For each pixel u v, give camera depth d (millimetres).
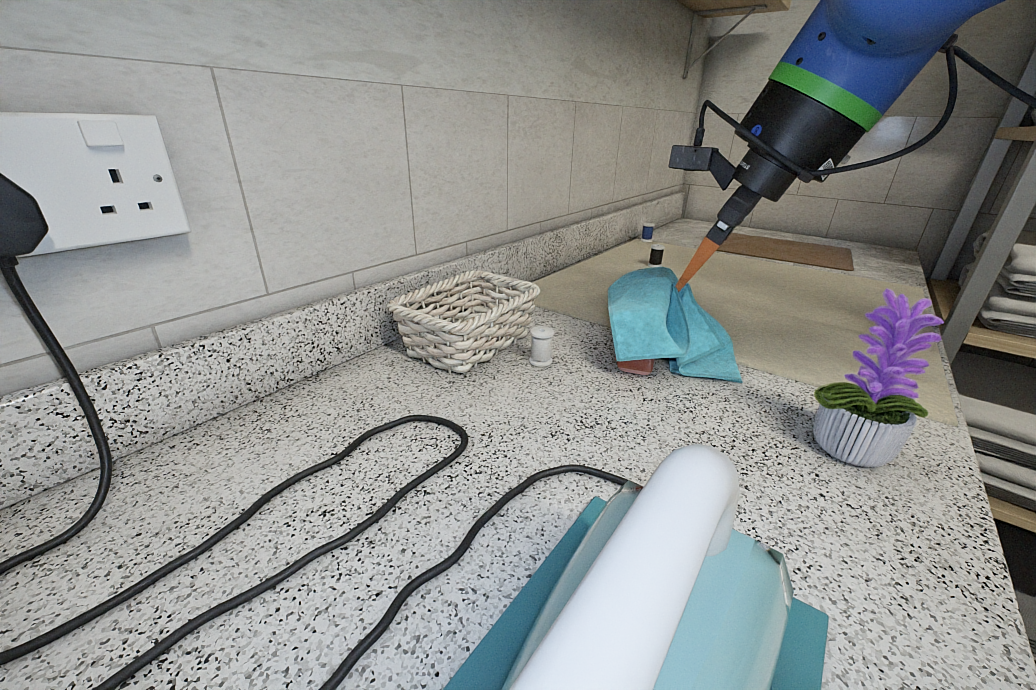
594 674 109
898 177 1112
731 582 204
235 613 266
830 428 398
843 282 861
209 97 372
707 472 169
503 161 693
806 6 1100
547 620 196
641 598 126
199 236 395
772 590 209
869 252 1092
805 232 1267
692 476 166
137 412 380
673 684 166
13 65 286
